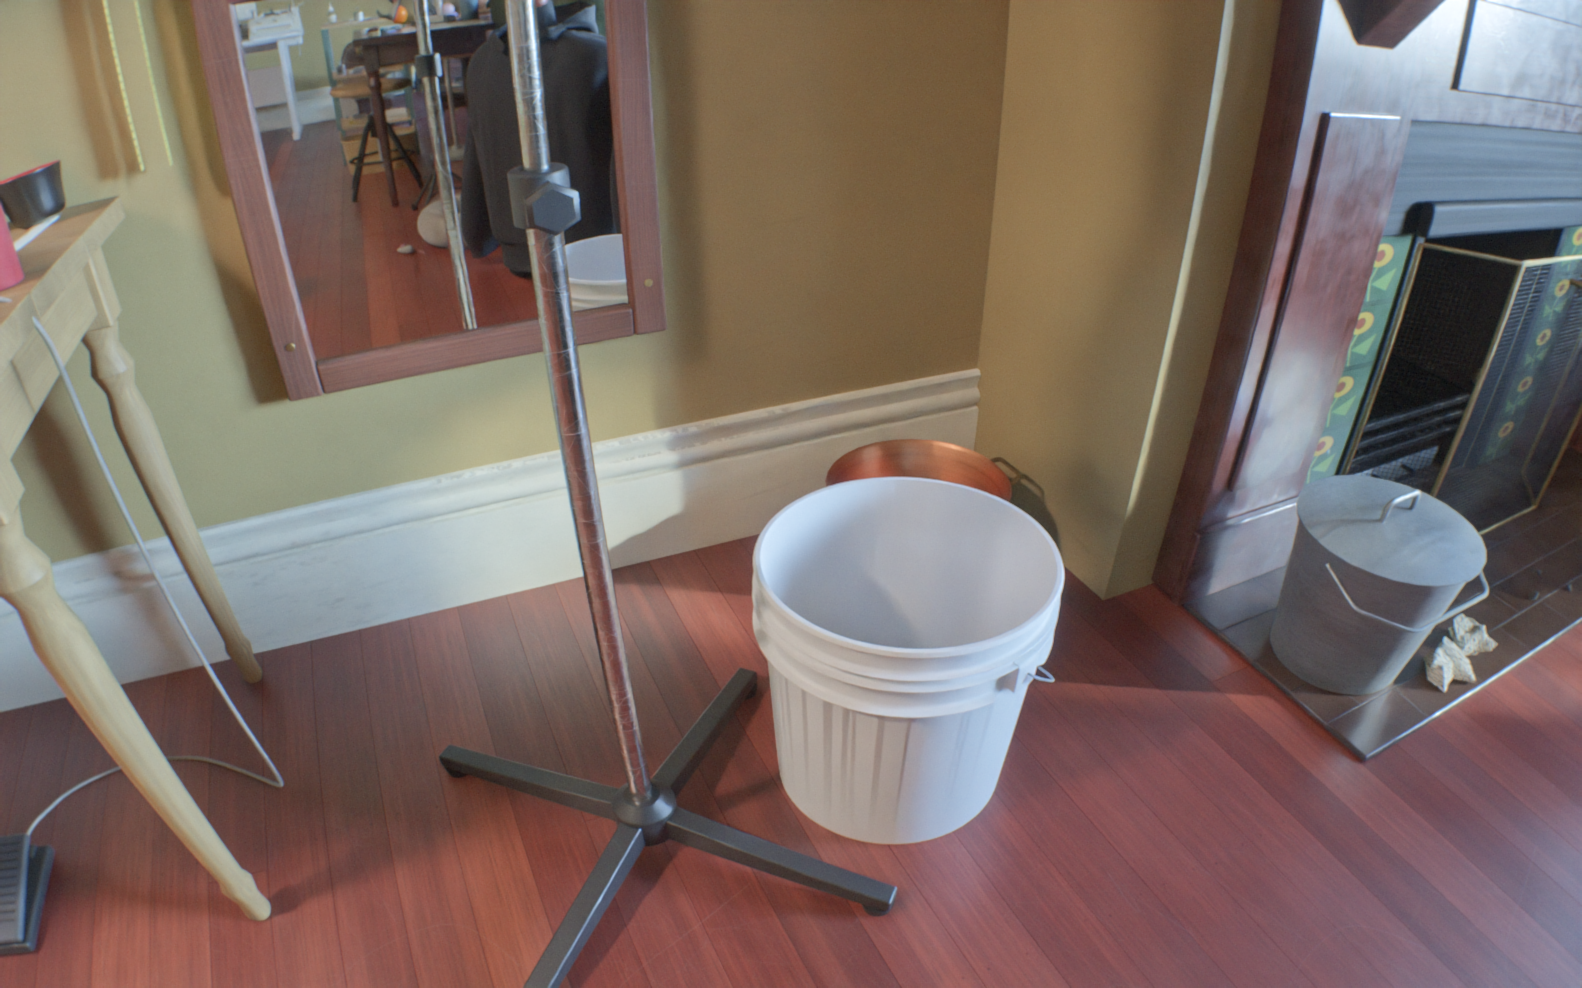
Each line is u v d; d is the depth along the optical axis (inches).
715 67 43.83
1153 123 41.43
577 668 50.48
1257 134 39.97
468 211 42.42
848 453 57.19
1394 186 42.58
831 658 33.86
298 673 49.26
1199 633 52.90
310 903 36.68
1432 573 41.15
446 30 37.18
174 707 46.32
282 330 41.04
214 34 32.49
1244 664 50.53
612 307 48.45
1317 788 42.58
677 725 47.04
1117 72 42.40
